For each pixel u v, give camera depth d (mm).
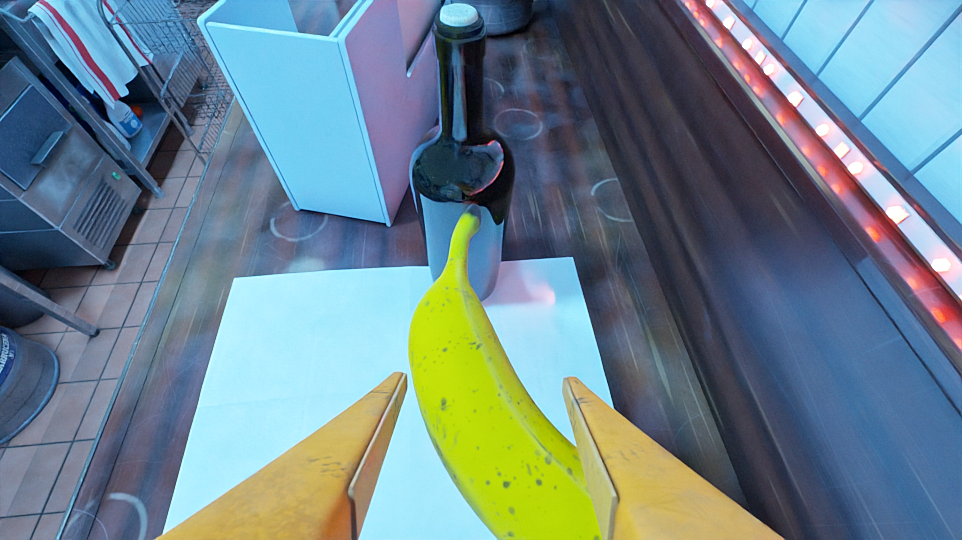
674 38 397
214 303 438
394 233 495
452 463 116
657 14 425
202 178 545
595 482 93
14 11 1301
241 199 522
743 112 297
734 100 305
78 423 1358
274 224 500
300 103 375
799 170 253
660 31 421
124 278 1674
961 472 191
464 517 331
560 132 606
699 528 72
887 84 231
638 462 90
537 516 105
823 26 266
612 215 516
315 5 816
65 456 1302
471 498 114
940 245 198
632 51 485
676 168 409
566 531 104
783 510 301
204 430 365
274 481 82
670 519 74
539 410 125
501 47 737
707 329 377
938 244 199
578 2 654
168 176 2004
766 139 278
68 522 327
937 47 206
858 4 243
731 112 326
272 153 438
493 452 111
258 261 469
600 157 576
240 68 357
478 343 124
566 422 374
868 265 215
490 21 730
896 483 220
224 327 422
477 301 138
